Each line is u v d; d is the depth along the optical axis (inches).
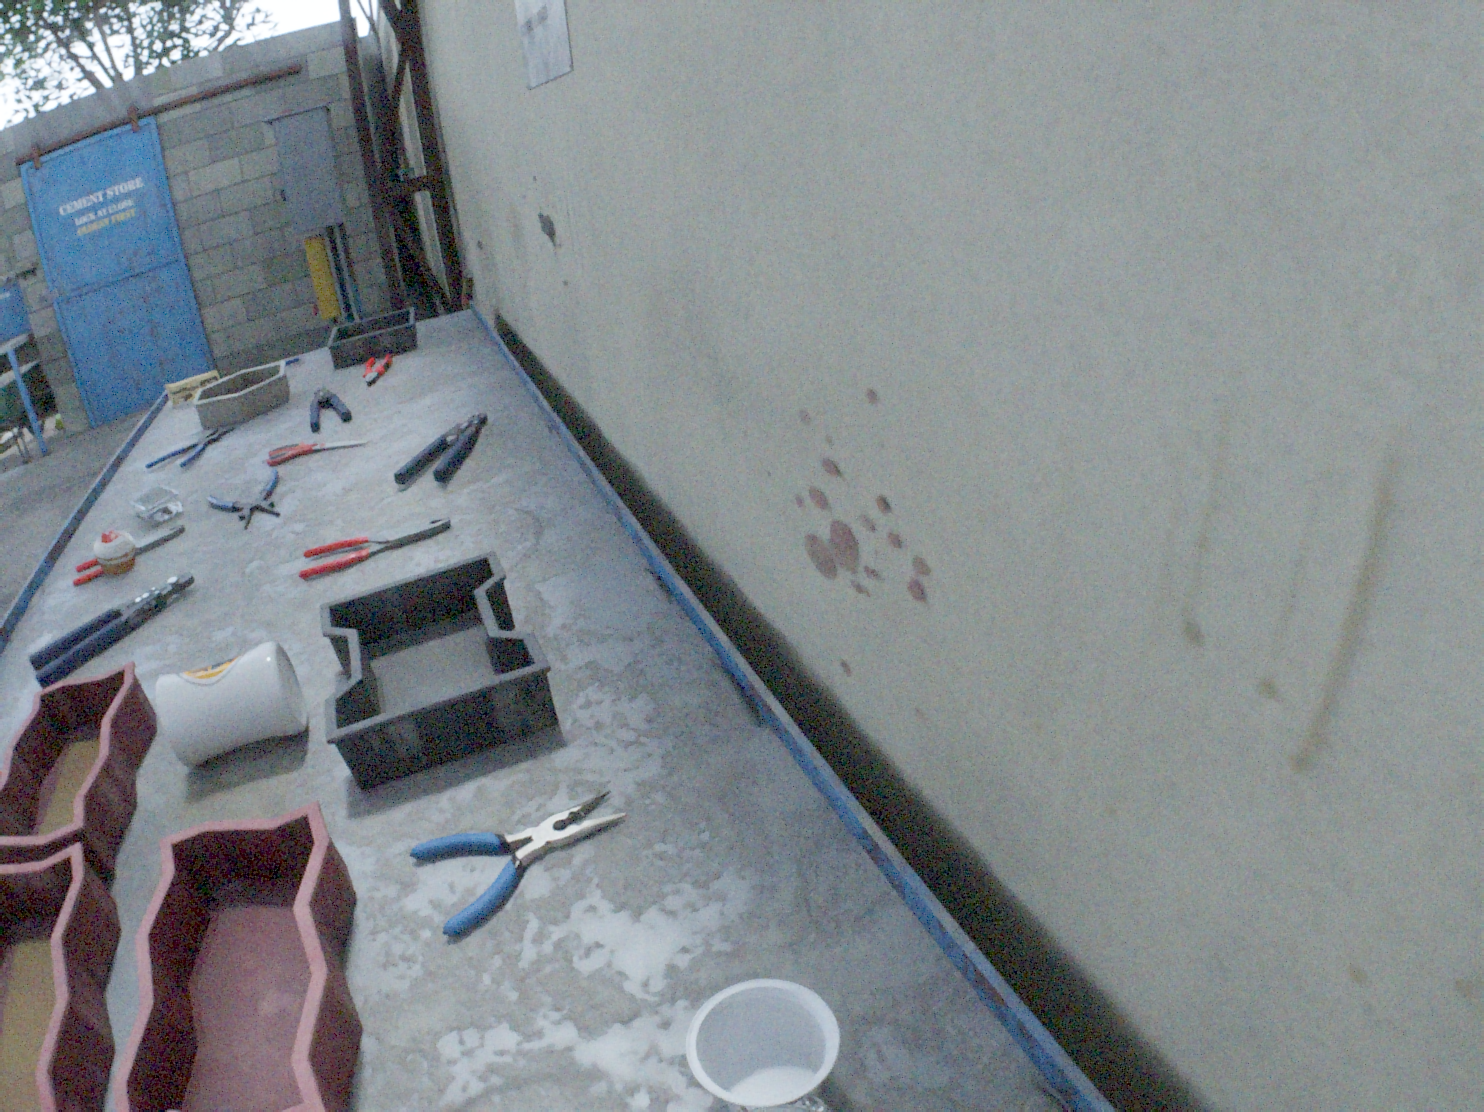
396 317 79.97
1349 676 9.01
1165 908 13.52
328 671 30.21
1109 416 12.14
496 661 29.00
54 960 14.92
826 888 20.10
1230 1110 12.33
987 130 12.47
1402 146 6.40
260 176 192.10
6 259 220.48
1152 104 9.33
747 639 33.31
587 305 43.07
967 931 21.78
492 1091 15.43
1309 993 10.27
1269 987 11.14
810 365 21.22
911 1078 15.21
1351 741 9.12
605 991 17.85
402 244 296.88
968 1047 15.67
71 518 46.03
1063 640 14.77
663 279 30.14
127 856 21.50
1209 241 9.35
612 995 17.74
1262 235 8.56
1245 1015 11.76
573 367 51.47
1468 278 6.23
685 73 22.71
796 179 18.85
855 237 17.34
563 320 50.46
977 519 16.36
